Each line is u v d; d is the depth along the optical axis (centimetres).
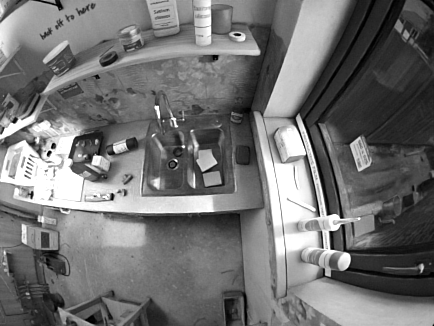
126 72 67.6
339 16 27.1
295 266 53.3
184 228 163.5
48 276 119.7
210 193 86.4
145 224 163.8
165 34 44.5
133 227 161.9
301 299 37.8
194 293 136.6
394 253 21.2
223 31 44.0
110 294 123.3
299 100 67.5
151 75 72.6
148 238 158.1
